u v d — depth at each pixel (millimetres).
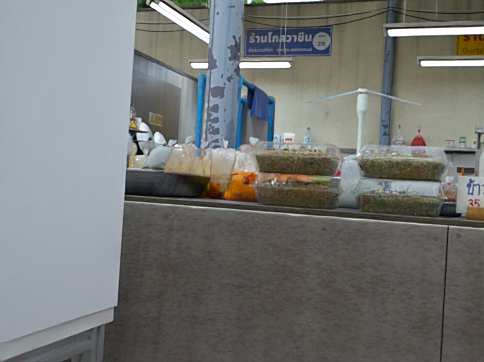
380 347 1097
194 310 1225
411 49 6857
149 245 1280
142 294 1268
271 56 7410
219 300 1211
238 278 1205
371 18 7021
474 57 5824
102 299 1030
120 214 1072
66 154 909
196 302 1226
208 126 2131
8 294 803
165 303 1248
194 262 1241
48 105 862
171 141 1637
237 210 1228
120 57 1043
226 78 2121
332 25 7031
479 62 5816
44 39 846
